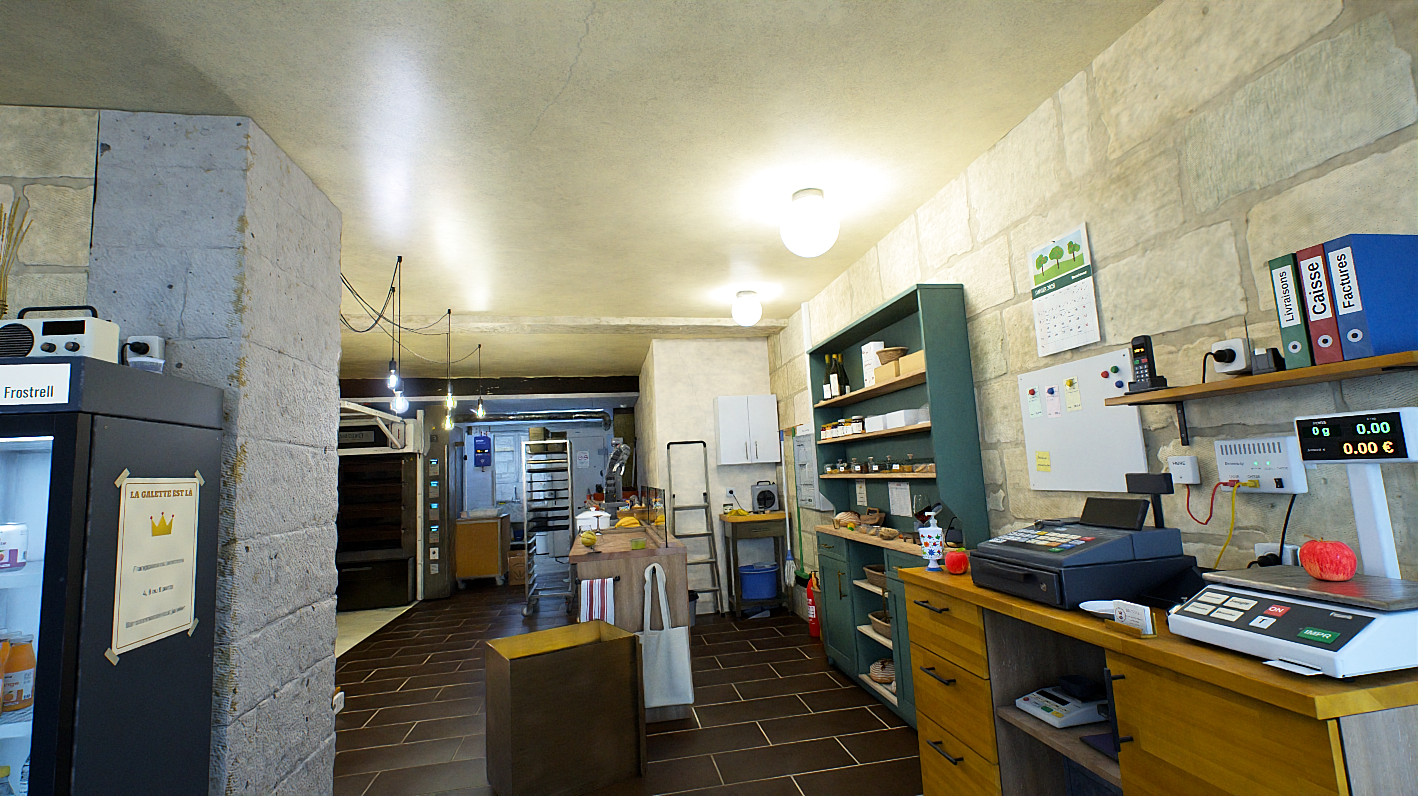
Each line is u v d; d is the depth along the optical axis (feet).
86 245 6.553
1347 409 4.679
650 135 7.904
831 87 7.112
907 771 8.595
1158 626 4.583
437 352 19.907
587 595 10.686
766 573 18.226
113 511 4.884
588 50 6.274
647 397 22.383
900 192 9.998
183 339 6.625
